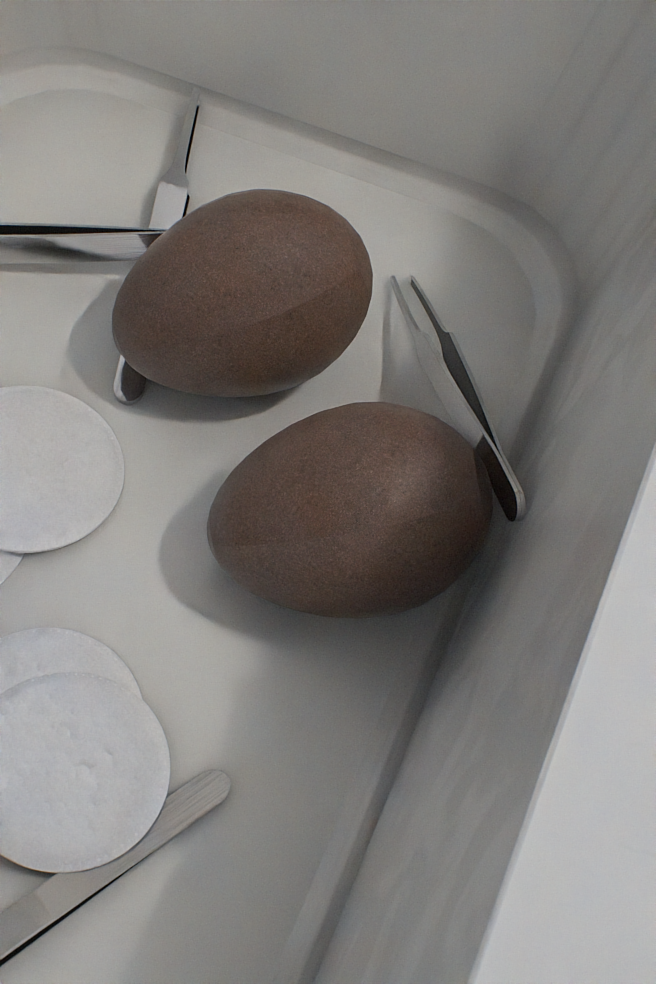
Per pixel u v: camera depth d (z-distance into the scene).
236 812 0.420
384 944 0.336
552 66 0.474
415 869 0.342
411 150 0.517
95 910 0.406
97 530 0.457
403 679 0.439
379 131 0.516
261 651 0.442
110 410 0.476
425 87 0.497
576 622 0.305
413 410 0.424
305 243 0.437
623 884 0.269
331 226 0.444
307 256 0.436
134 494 0.463
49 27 0.529
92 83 0.534
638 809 0.275
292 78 0.513
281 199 0.445
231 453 0.471
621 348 0.394
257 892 0.410
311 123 0.524
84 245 0.488
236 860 0.414
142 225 0.509
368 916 0.367
